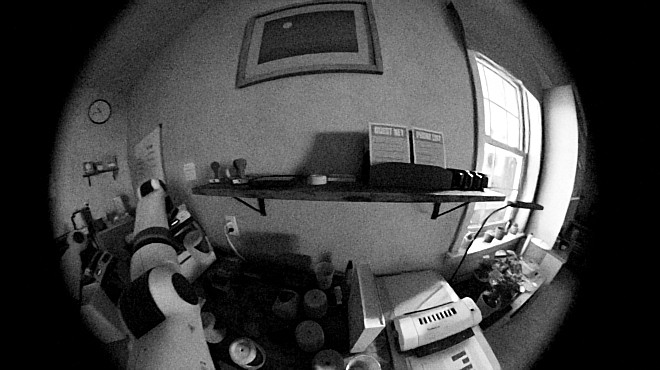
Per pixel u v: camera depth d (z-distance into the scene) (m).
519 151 0.346
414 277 0.491
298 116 0.415
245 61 0.343
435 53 0.273
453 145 0.372
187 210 0.271
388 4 0.219
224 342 0.200
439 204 0.433
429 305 0.332
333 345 0.249
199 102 0.420
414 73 0.322
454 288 0.422
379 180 0.295
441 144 0.279
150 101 0.424
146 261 0.075
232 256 0.558
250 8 0.257
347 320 0.333
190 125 0.455
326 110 0.402
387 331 0.282
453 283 0.433
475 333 0.144
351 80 0.363
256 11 0.267
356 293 0.281
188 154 0.498
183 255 0.357
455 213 0.440
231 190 0.274
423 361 0.147
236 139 0.455
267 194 0.266
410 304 0.363
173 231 0.234
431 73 0.308
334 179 0.358
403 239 0.496
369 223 0.491
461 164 0.385
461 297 0.355
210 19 0.258
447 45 0.243
